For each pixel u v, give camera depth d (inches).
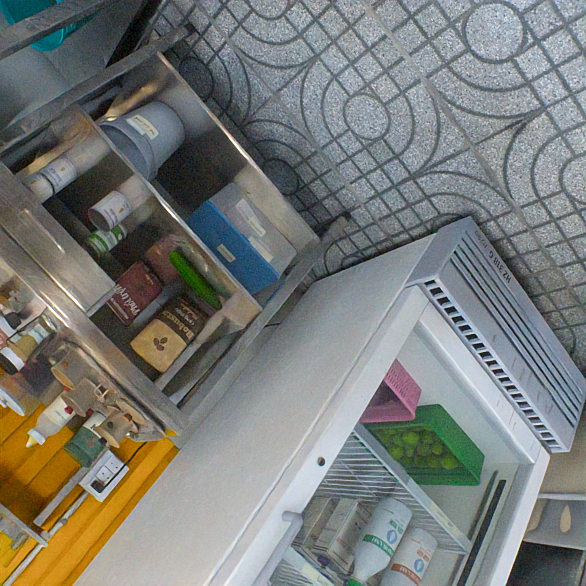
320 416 43.33
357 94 54.79
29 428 57.75
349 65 53.03
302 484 38.48
